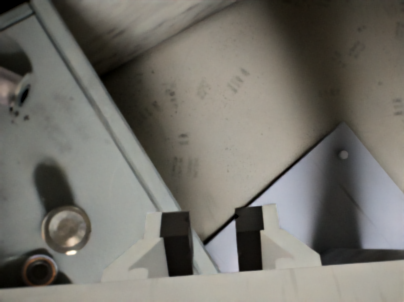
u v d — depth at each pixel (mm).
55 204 687
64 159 692
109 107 707
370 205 1531
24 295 207
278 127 1504
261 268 253
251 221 248
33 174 684
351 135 1531
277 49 1515
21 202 679
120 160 706
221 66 1482
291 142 1509
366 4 1575
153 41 1389
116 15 1038
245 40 1499
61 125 694
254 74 1499
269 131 1498
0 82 650
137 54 1420
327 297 201
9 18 689
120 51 1297
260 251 249
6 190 677
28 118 687
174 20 1315
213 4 1386
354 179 1526
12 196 678
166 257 248
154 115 1439
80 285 211
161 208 714
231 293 204
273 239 238
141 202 708
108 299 204
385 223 1536
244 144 1482
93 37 1083
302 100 1522
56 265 683
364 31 1570
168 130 1444
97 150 701
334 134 1521
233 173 1472
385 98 1571
